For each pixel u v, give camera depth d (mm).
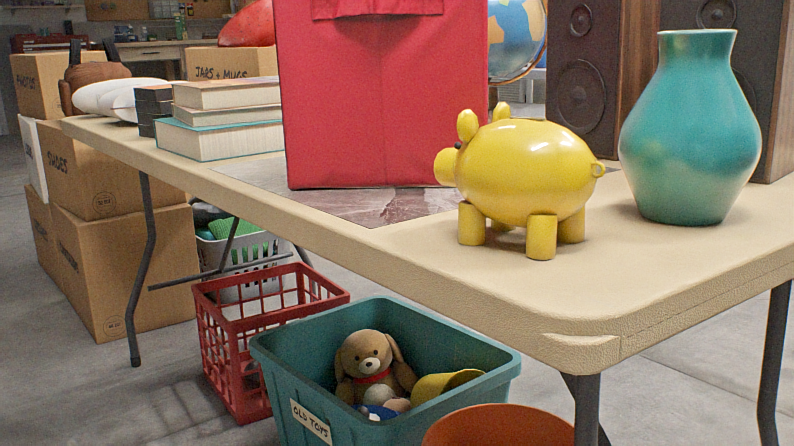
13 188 4613
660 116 664
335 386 1688
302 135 885
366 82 862
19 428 1741
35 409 1828
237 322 1640
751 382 1822
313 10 839
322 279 1919
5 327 2363
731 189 668
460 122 628
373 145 886
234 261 2450
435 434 1149
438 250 650
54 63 2504
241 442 1644
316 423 1362
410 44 843
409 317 1665
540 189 592
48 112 2520
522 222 623
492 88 1337
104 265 2158
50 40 6941
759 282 617
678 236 663
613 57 988
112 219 2147
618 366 1933
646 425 1648
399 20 837
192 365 2038
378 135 882
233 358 1660
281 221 841
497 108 674
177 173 1137
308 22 845
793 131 880
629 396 1777
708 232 671
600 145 1039
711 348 2016
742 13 822
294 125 881
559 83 1092
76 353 2146
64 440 1681
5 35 7114
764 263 615
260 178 998
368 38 847
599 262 600
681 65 663
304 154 893
